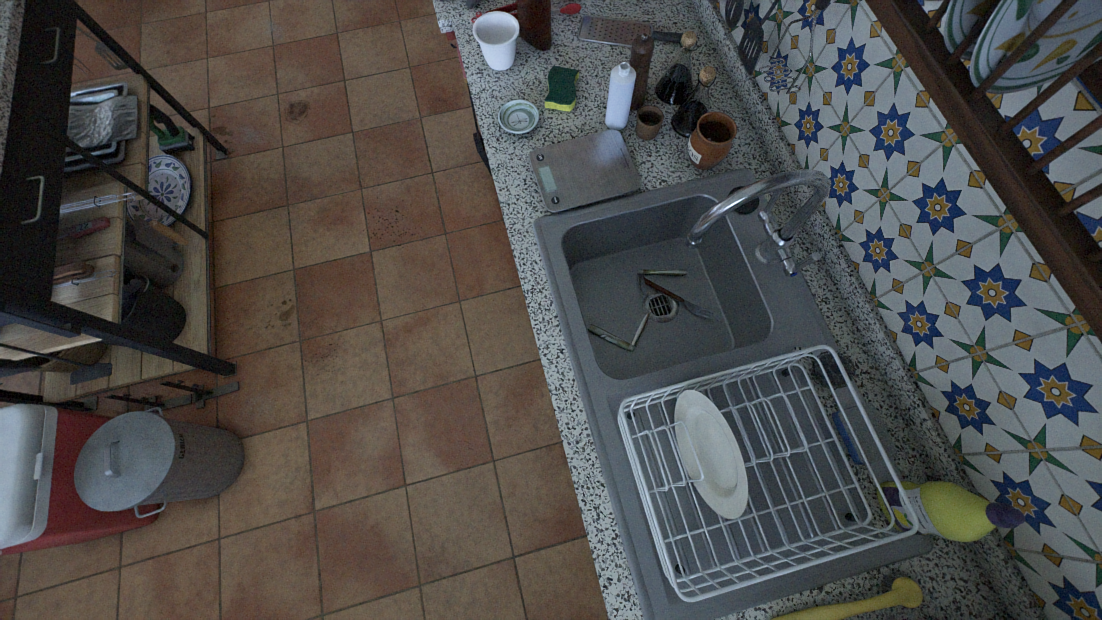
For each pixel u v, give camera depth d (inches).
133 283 59.00
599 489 33.21
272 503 66.94
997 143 15.85
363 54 95.15
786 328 36.95
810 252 39.24
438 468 68.23
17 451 51.50
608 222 41.37
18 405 53.24
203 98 91.74
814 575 31.21
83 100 67.80
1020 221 15.65
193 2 100.42
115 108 66.84
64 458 55.66
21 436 52.09
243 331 75.63
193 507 66.90
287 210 83.11
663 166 42.29
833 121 34.76
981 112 16.29
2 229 44.89
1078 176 21.46
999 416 27.98
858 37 30.90
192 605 62.86
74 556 65.04
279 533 65.62
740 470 26.33
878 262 33.91
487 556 64.32
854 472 33.42
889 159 30.86
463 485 67.41
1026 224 15.50
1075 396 23.83
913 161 29.21
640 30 47.57
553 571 63.62
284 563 64.36
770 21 38.77
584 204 40.25
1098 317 14.26
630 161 41.57
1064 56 16.54
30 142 49.94
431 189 84.25
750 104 43.43
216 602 62.93
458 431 69.96
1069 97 21.08
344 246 80.58
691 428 31.79
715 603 30.73
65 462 55.66
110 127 65.72
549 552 64.39
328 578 63.68
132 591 63.52
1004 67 15.19
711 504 30.28
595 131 43.68
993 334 27.06
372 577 63.65
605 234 43.06
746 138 43.20
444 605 62.44
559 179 41.03
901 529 31.31
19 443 51.81
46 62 53.70
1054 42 15.97
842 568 31.31
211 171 86.09
